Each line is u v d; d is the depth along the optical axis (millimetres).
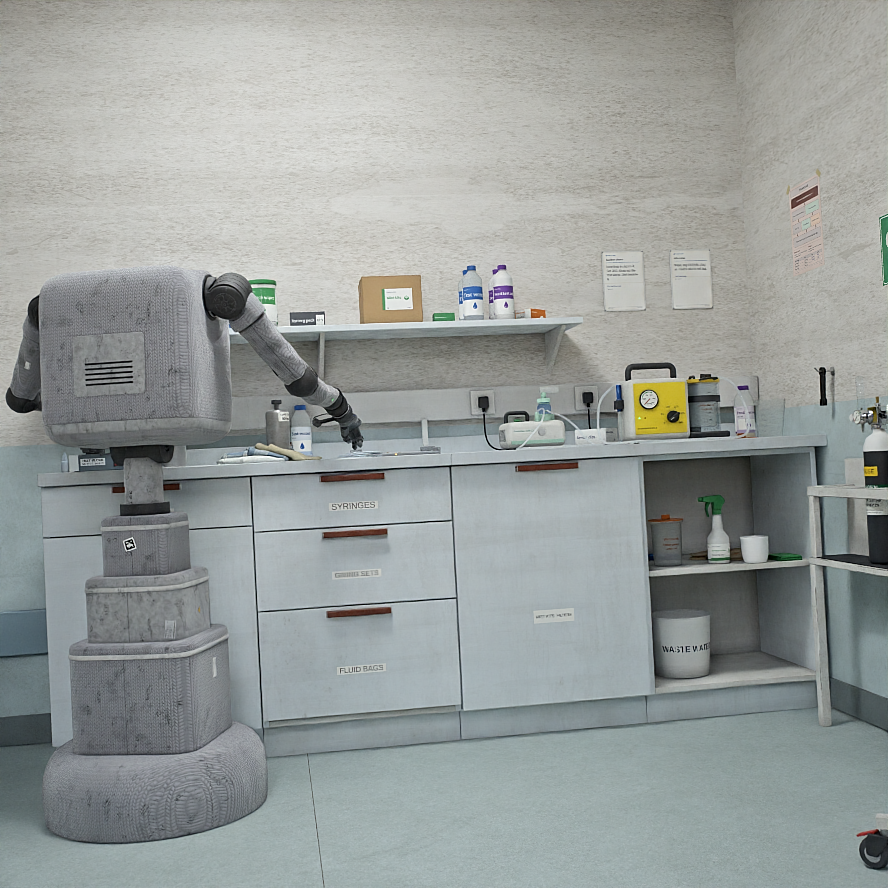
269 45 3847
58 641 3214
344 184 3876
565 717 3498
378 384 3877
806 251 3638
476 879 2299
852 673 3479
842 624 3526
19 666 3672
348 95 3885
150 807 2638
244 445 3802
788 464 3757
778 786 2815
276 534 3316
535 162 3983
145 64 3781
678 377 4046
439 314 3660
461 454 3378
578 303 3995
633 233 4033
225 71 3822
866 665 3394
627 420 3666
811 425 3664
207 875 2400
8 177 3704
